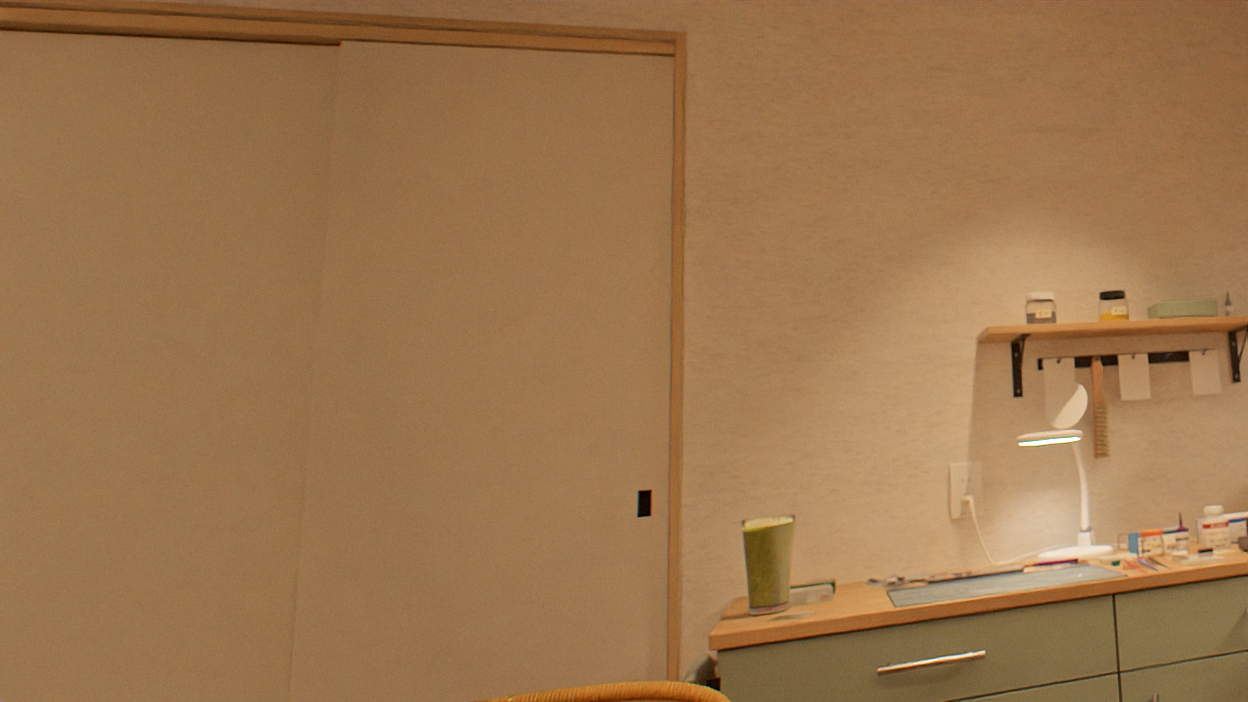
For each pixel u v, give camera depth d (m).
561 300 2.160
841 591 2.059
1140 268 2.618
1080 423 2.478
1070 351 2.507
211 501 1.914
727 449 2.194
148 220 1.968
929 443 2.344
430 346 2.061
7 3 1.923
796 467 2.235
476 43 2.199
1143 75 2.738
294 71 2.103
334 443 1.974
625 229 2.232
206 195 2.008
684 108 2.309
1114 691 1.805
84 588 1.827
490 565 2.020
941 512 2.322
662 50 2.330
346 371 2.004
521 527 2.051
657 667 2.083
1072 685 1.782
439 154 2.138
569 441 2.112
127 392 1.904
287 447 1.970
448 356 2.069
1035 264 2.522
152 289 1.949
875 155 2.439
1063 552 2.257
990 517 2.357
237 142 2.044
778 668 1.629
